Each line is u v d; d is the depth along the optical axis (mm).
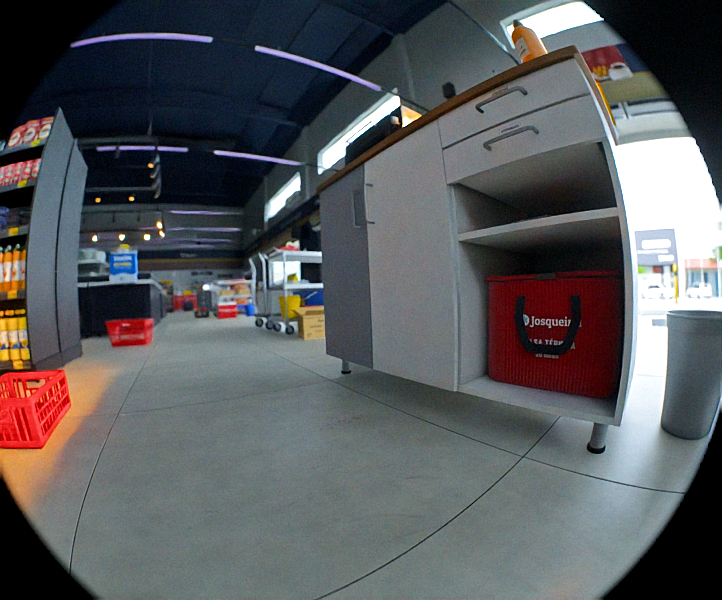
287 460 590
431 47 4758
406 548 324
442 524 365
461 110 627
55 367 1158
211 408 894
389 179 894
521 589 202
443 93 4625
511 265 896
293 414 859
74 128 6920
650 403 556
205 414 839
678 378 373
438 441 642
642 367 870
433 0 4281
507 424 678
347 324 1165
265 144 12427
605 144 367
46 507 247
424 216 784
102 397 896
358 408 895
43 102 4306
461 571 263
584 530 258
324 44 6444
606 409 437
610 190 605
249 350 2026
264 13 4897
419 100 5356
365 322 1059
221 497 441
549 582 195
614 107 2098
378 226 961
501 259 854
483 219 794
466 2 3629
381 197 936
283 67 7336
